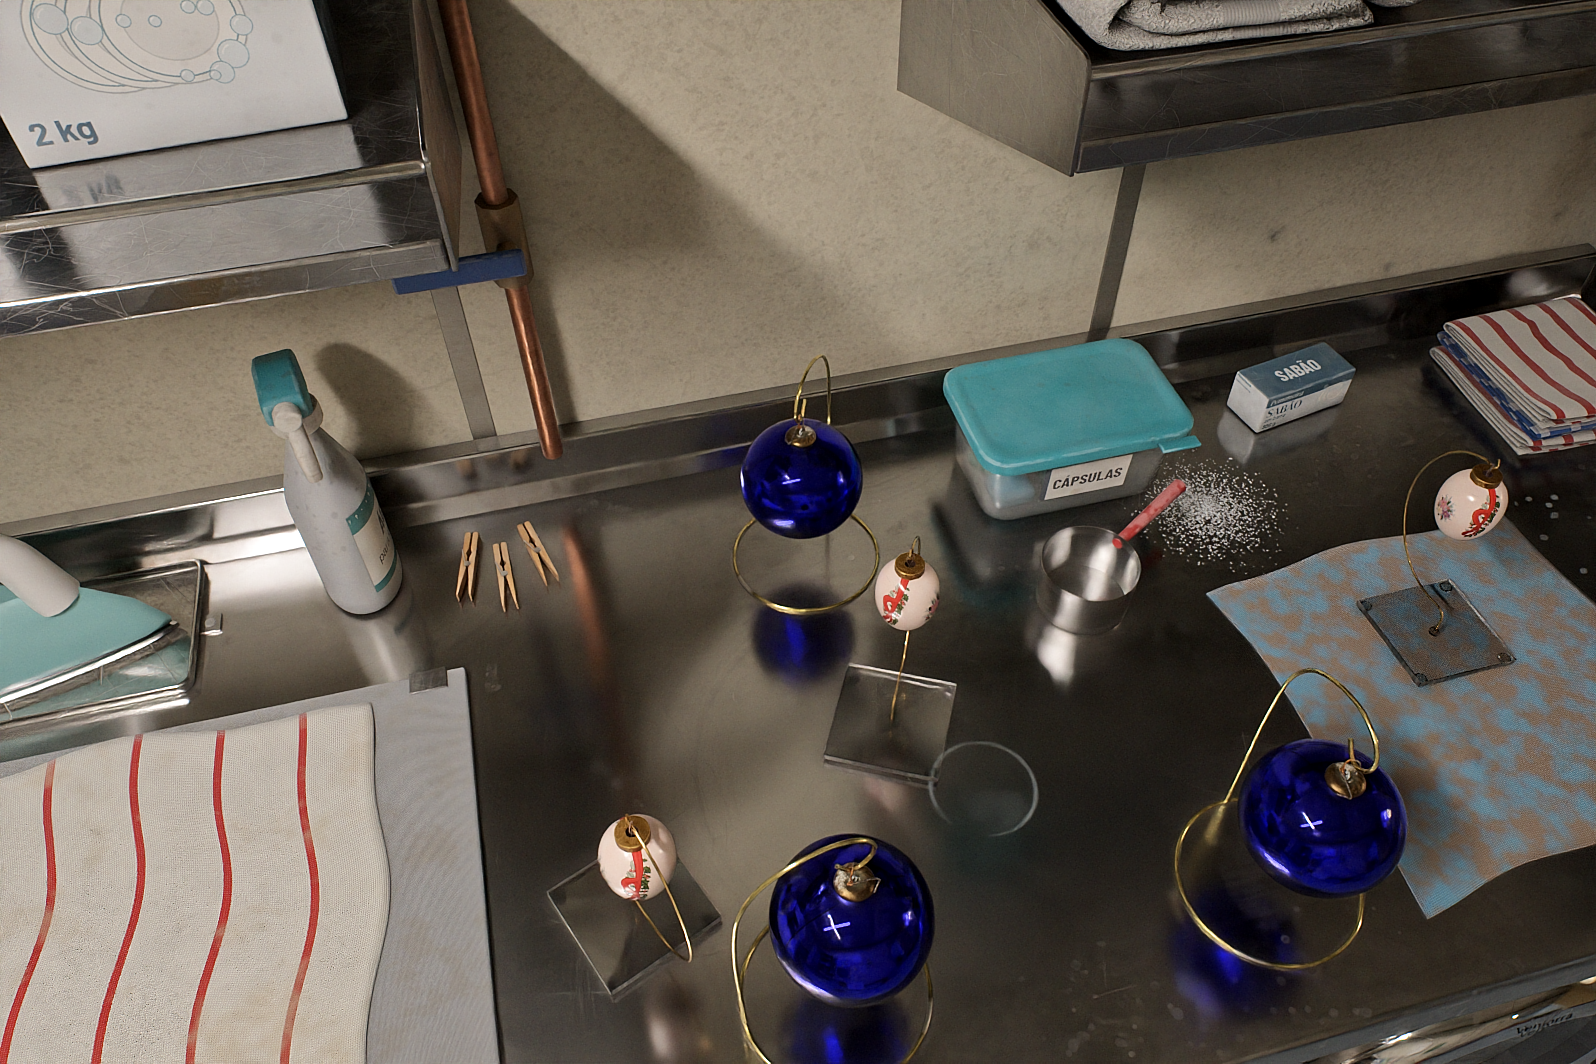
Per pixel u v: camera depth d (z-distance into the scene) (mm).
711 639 1001
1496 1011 1057
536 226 945
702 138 926
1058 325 1166
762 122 929
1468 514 903
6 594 936
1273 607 1017
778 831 882
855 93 932
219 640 1005
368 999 791
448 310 977
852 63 913
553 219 944
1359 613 1012
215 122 651
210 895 842
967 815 889
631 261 990
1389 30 655
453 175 720
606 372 1067
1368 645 990
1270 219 1136
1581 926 828
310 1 623
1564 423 1118
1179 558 1057
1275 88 689
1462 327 1199
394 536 1082
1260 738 932
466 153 887
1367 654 984
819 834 880
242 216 610
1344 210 1152
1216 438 1159
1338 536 1073
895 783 908
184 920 830
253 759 916
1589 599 1019
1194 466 1134
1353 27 740
